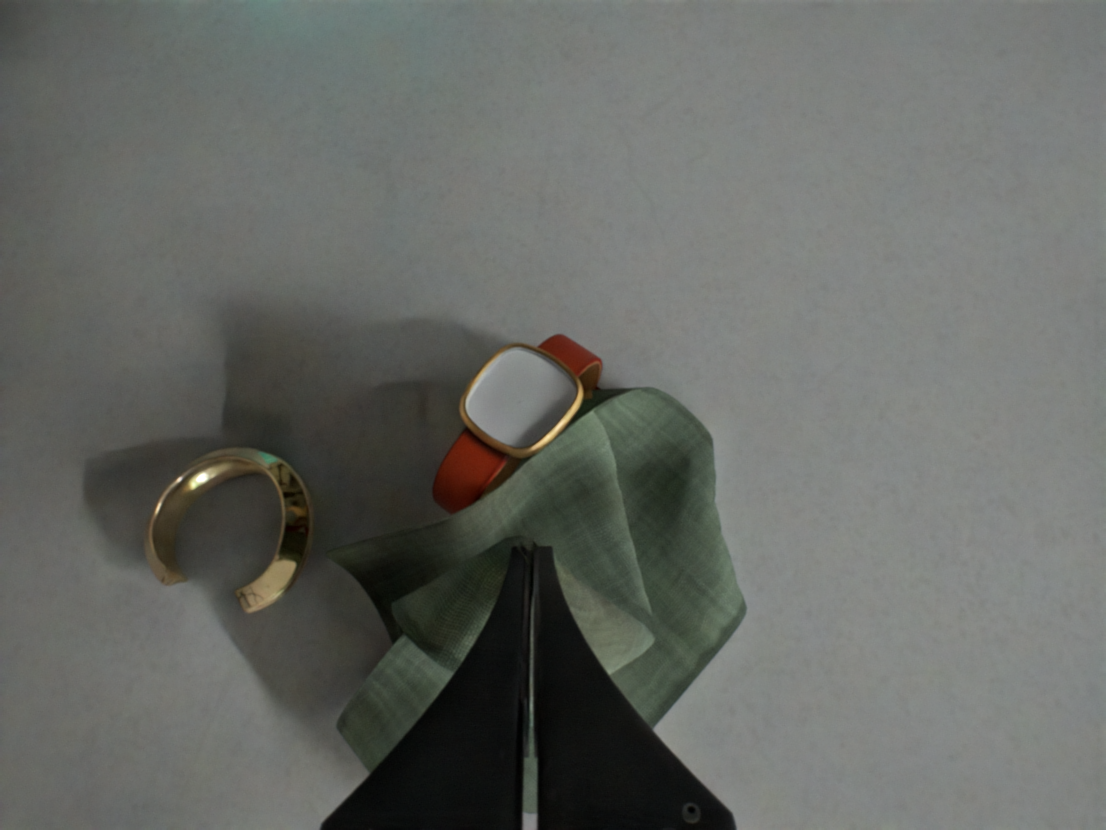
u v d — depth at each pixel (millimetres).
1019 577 280
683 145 358
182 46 416
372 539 256
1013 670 270
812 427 307
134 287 366
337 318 348
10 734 303
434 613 200
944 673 272
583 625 217
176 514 318
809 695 275
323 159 379
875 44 365
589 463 298
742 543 295
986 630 275
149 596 315
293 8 415
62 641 313
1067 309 311
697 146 357
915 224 331
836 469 300
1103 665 267
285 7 416
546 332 334
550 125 370
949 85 352
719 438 310
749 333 323
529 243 349
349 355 341
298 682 297
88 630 313
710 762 272
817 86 360
